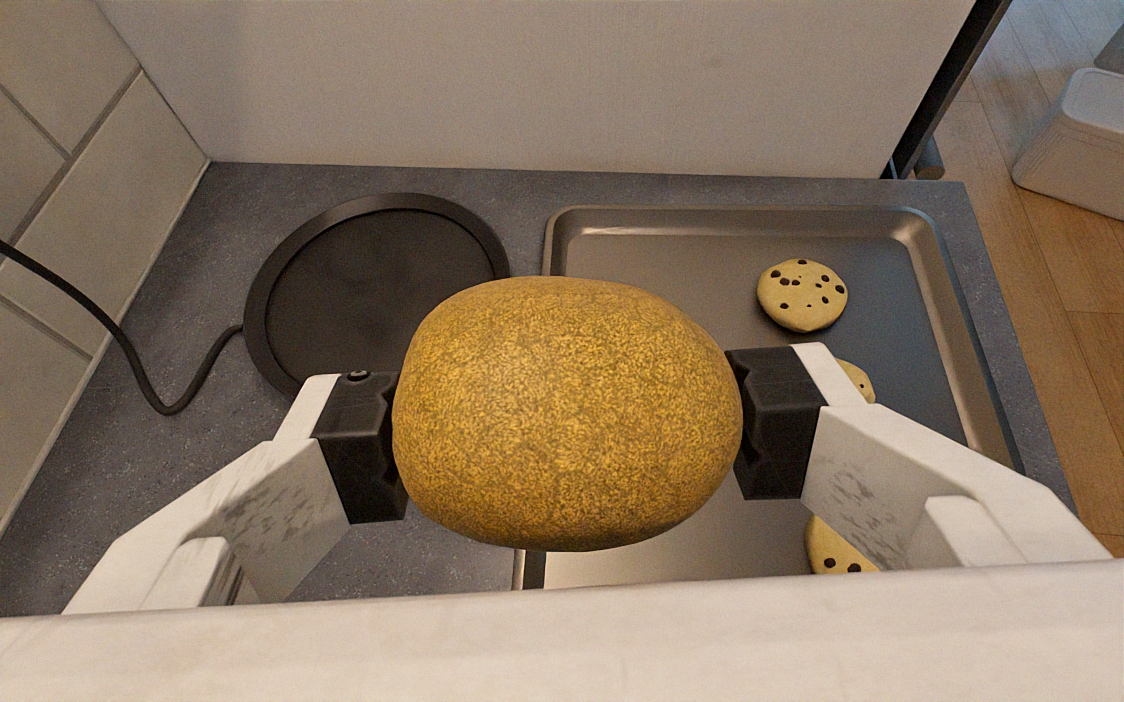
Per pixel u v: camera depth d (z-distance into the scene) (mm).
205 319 428
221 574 63
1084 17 1974
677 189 463
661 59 393
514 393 67
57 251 382
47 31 367
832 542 306
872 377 370
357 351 386
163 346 418
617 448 66
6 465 357
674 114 428
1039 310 1417
